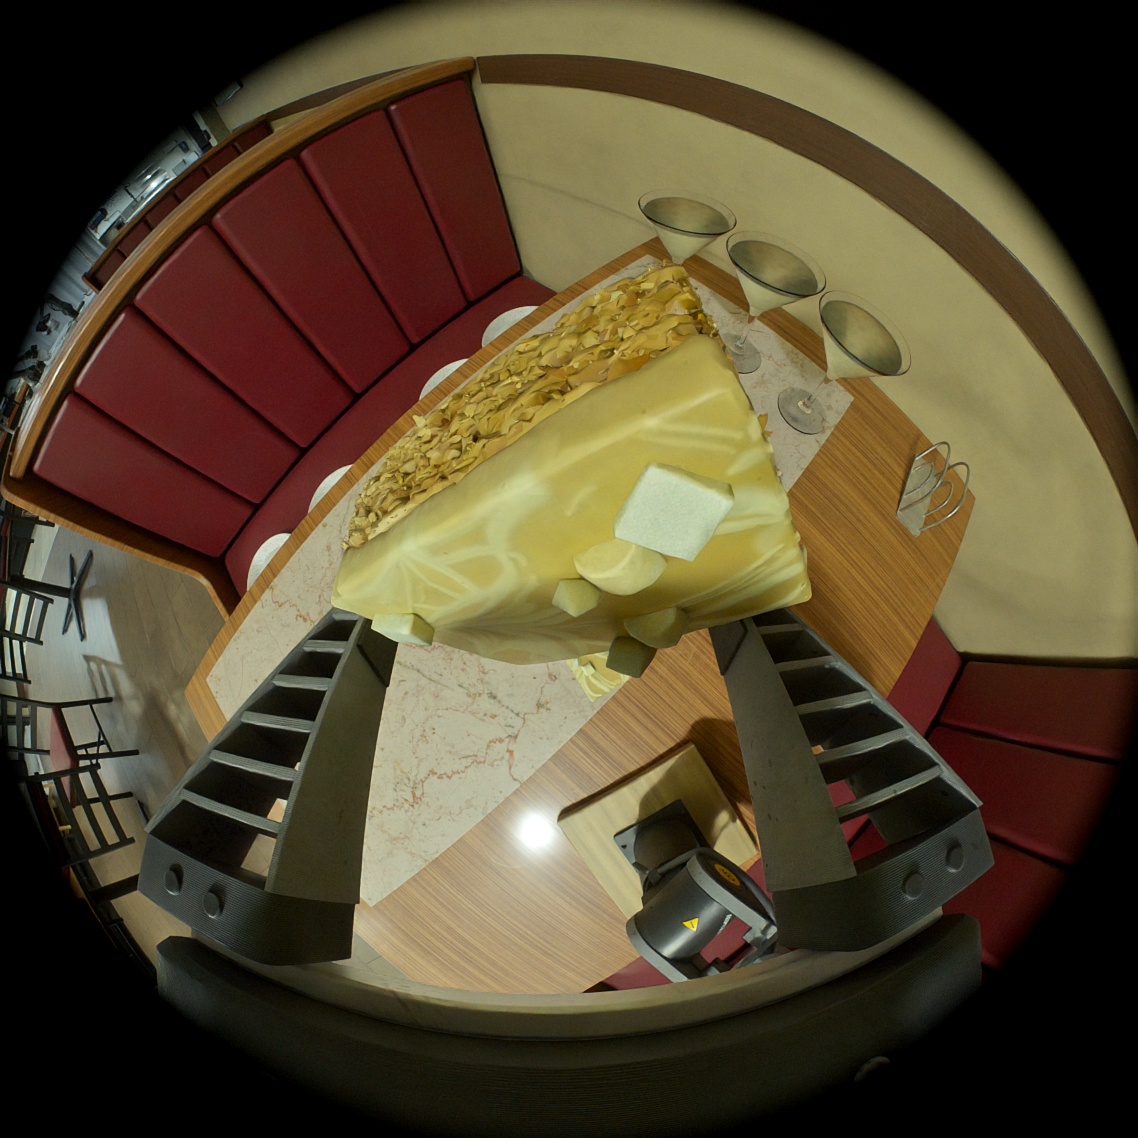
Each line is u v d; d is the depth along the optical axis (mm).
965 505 402
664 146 350
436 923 337
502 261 770
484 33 223
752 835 345
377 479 76
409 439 75
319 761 53
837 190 255
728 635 82
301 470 768
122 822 1008
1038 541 322
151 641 1209
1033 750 305
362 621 76
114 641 1225
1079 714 240
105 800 645
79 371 236
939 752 512
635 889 328
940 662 612
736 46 140
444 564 55
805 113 183
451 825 363
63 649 1248
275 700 64
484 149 495
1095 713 205
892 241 257
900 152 150
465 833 362
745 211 377
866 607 386
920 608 380
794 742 55
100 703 1064
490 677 393
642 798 349
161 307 307
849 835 558
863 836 530
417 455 63
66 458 280
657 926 202
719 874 215
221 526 680
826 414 434
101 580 1308
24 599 1410
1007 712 407
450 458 54
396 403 784
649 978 519
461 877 351
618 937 327
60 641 1262
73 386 238
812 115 180
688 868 227
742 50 143
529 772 372
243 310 439
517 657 99
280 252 414
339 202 417
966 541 471
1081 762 192
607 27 175
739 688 78
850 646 379
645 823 339
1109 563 193
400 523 55
